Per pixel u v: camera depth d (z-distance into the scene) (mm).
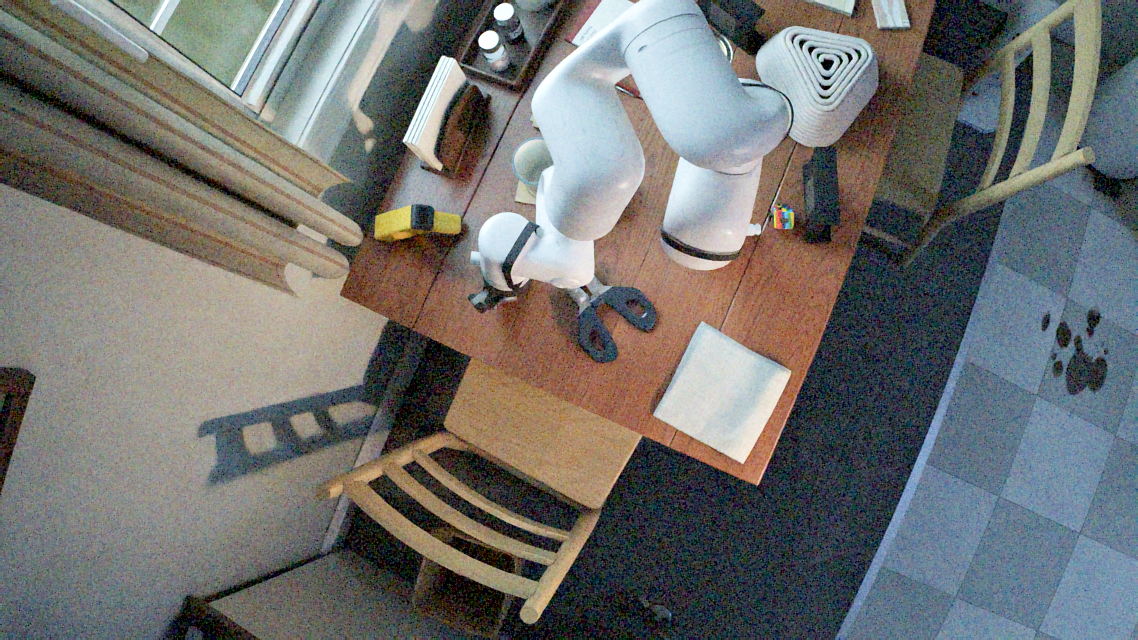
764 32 1176
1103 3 1596
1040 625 1664
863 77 1053
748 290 1138
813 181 1060
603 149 630
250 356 1176
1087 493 1681
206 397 1091
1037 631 1664
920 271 1812
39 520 784
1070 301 1739
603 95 642
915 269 1814
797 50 1062
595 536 1865
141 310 863
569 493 1443
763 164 1154
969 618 1699
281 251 877
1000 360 1757
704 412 1124
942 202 1819
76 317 747
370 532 1949
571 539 1260
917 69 1426
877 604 1742
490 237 881
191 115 740
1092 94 951
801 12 1170
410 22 1198
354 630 1483
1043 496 1701
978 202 1232
